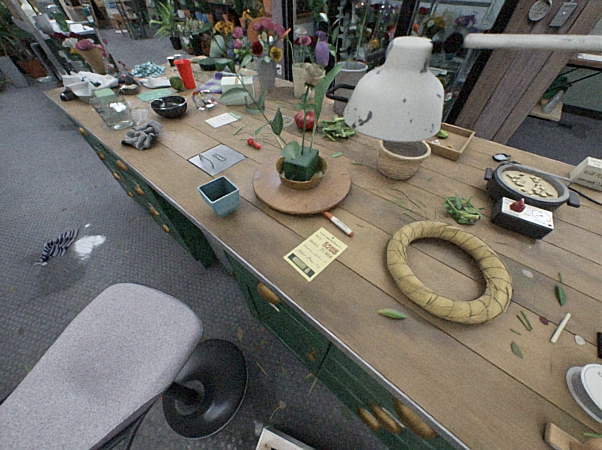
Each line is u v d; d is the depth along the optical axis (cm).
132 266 158.9
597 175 74.8
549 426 36.2
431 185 78.1
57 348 56.4
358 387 66.4
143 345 57.5
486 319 45.5
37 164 239.5
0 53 438.0
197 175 81.3
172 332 58.7
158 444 100.0
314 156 68.9
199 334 60.7
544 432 36.6
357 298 51.4
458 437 36.3
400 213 69.1
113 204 200.0
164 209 111.6
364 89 33.1
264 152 91.4
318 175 75.0
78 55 252.3
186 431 99.6
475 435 36.4
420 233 59.8
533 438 36.2
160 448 99.2
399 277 50.7
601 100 304.3
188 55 531.2
